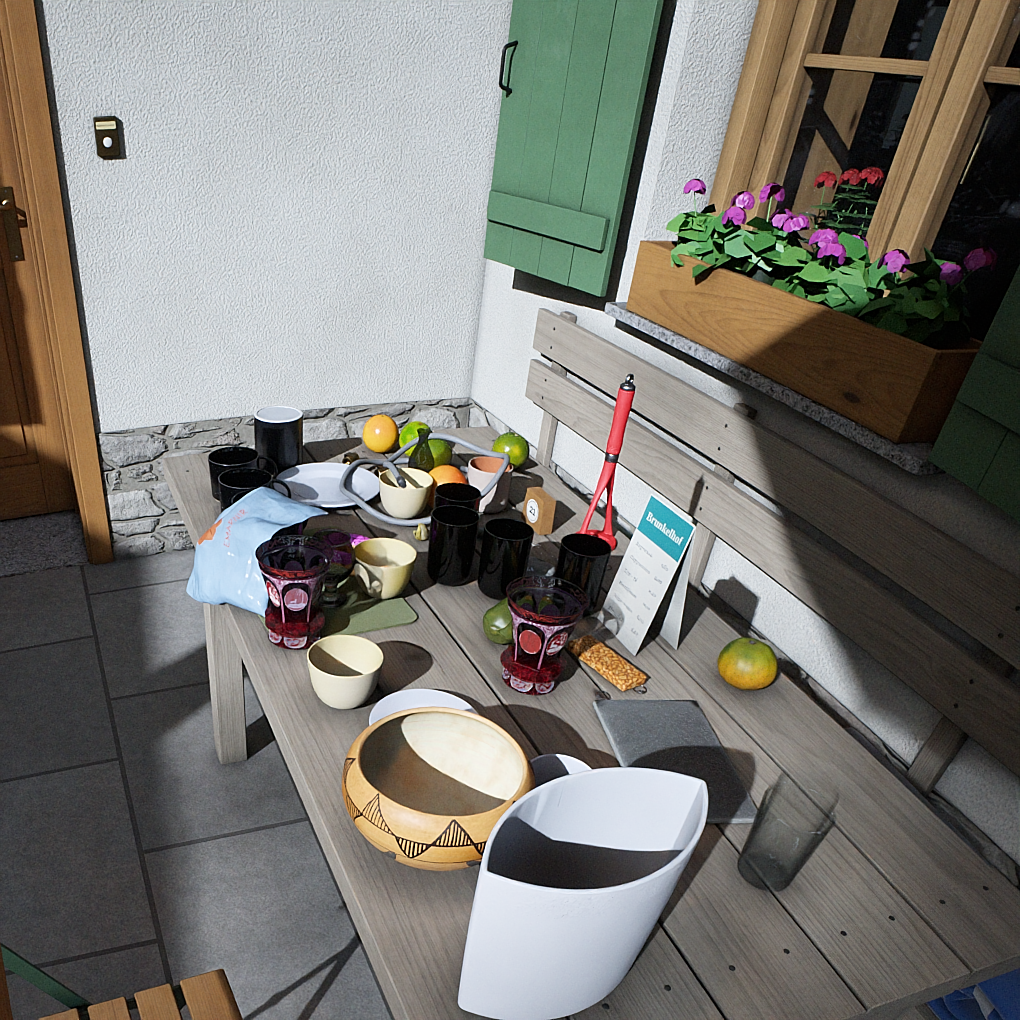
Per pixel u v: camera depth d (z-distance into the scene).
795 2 1.518
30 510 3.138
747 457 1.657
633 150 1.715
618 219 1.814
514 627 1.085
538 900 0.637
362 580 1.249
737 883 0.895
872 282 1.359
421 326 2.617
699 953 0.831
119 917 1.818
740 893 0.885
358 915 0.881
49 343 2.716
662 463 1.914
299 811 2.043
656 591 1.137
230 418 2.665
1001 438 1.113
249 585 1.233
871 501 1.401
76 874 1.902
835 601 1.529
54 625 2.616
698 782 0.711
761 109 1.650
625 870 0.804
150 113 2.025
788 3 1.517
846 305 1.382
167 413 2.603
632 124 1.675
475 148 2.279
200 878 1.896
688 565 1.102
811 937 0.847
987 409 1.114
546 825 0.750
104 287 2.293
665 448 1.891
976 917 0.860
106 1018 1.114
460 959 0.828
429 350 2.681
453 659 1.179
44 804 2.058
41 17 1.825
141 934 1.788
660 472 1.929
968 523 1.285
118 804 2.058
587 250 1.912
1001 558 1.245
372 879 0.899
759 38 1.567
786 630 1.730
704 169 1.763
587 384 2.194
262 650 1.190
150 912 1.829
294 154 2.179
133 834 1.989
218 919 1.817
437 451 1.569
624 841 0.781
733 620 1.872
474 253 2.493
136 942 1.773
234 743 2.117
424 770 0.970
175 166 2.126
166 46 1.932
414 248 2.439
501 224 2.127
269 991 1.692
